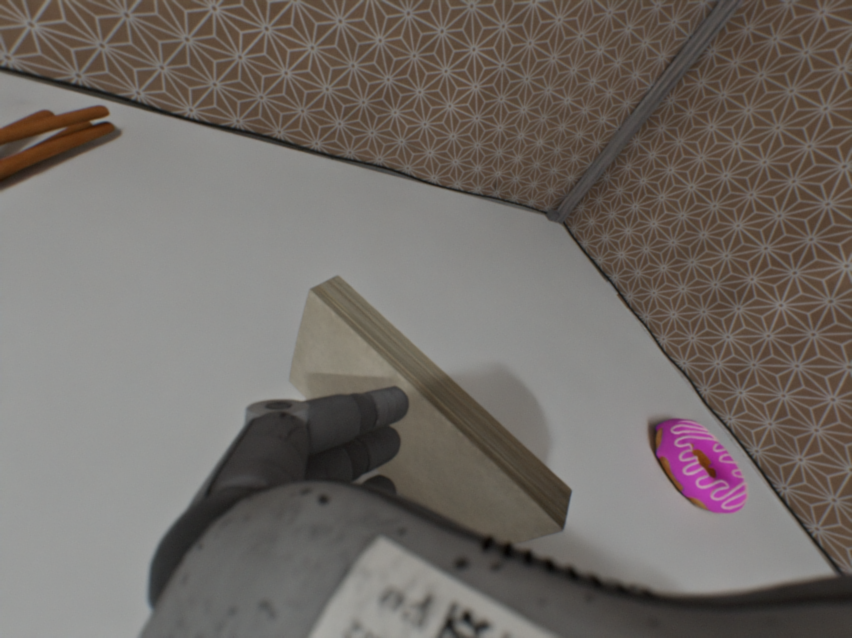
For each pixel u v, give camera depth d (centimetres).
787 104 44.5
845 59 40.4
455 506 20.5
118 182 30.7
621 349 51.0
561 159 63.8
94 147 32.0
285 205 38.5
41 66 33.7
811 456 42.3
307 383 24.0
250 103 41.6
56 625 14.8
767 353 45.8
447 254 46.7
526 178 64.6
